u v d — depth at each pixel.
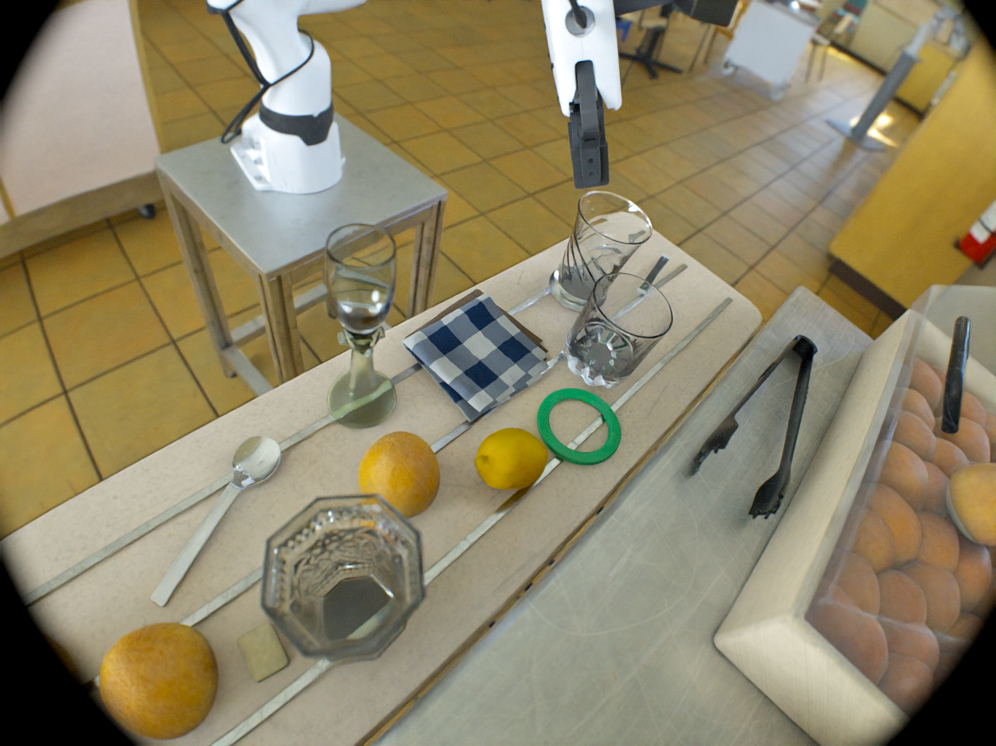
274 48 0.650
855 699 0.220
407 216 0.890
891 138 4.701
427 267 1.055
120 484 0.324
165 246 1.543
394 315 1.579
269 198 0.808
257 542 0.326
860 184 3.446
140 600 0.282
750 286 2.162
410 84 2.709
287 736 0.257
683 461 0.378
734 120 3.598
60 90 1.060
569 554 0.313
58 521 0.294
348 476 0.373
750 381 0.455
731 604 0.310
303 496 0.355
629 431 0.462
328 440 0.388
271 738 0.254
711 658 0.285
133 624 0.271
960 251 1.812
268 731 0.256
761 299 2.117
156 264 1.487
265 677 0.269
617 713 0.255
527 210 2.143
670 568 0.319
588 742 0.242
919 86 5.854
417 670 0.299
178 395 1.229
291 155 0.787
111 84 1.157
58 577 0.270
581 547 0.316
